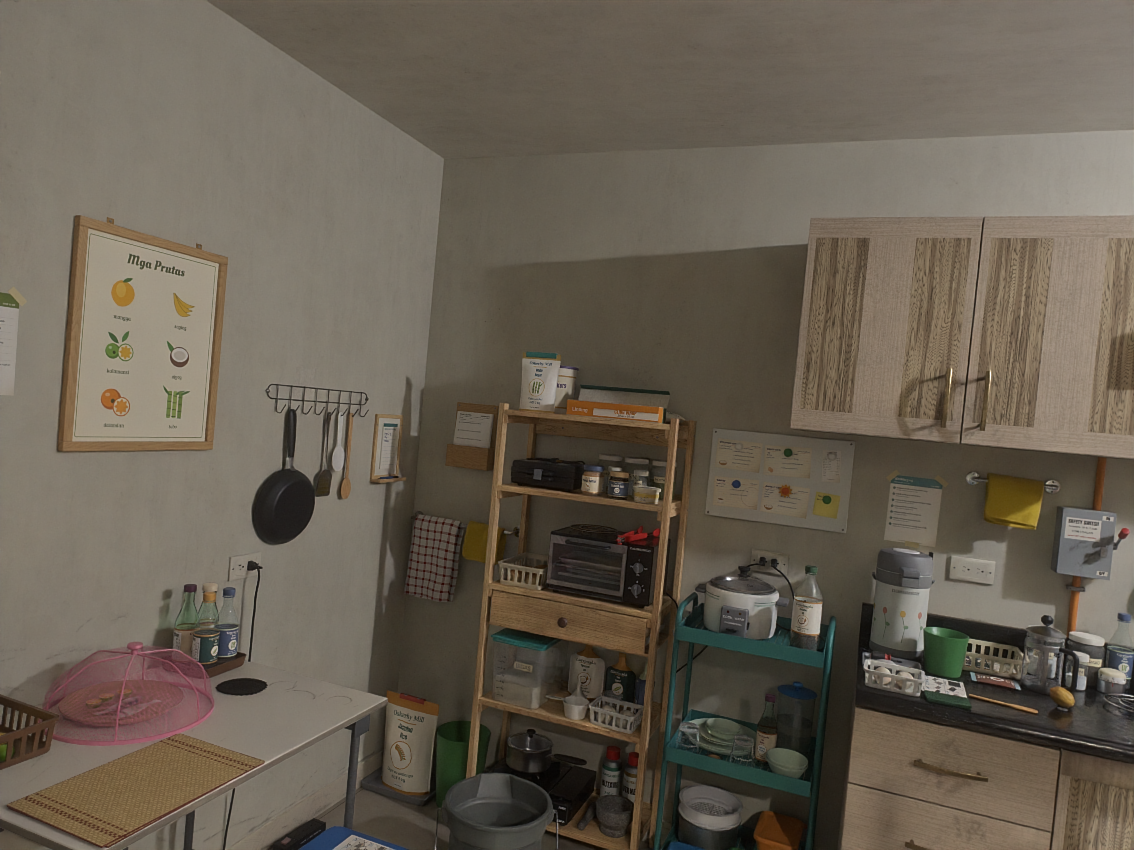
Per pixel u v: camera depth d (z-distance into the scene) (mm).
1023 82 2008
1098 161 2262
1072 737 1765
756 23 1838
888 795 1927
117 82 1770
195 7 1944
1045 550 2300
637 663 2760
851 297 2208
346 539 2723
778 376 2591
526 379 2649
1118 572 2233
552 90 2328
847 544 2505
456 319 3048
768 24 1838
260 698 1869
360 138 2588
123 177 1806
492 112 2546
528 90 2344
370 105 2583
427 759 2907
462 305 3039
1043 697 2016
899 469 2450
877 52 1923
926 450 2422
